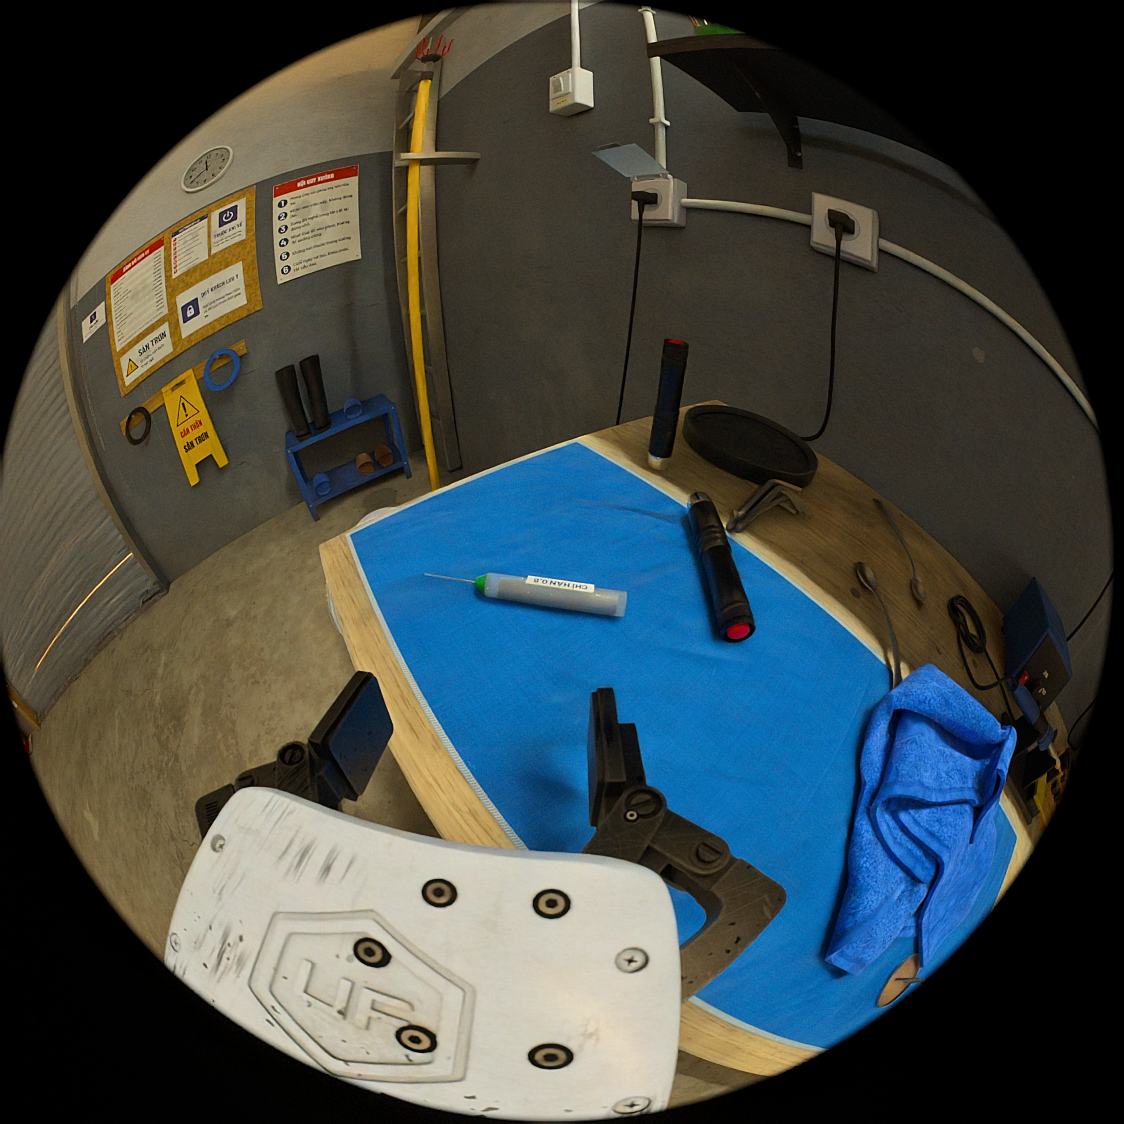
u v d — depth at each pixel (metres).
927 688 0.115
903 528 0.292
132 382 0.594
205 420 1.064
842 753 0.137
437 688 0.181
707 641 0.201
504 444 1.233
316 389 1.388
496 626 0.211
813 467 0.329
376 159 0.733
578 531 0.271
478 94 0.304
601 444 0.376
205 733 0.771
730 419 0.416
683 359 0.258
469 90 0.293
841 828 0.104
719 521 0.246
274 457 1.524
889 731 0.131
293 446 1.353
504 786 0.144
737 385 0.483
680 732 0.162
